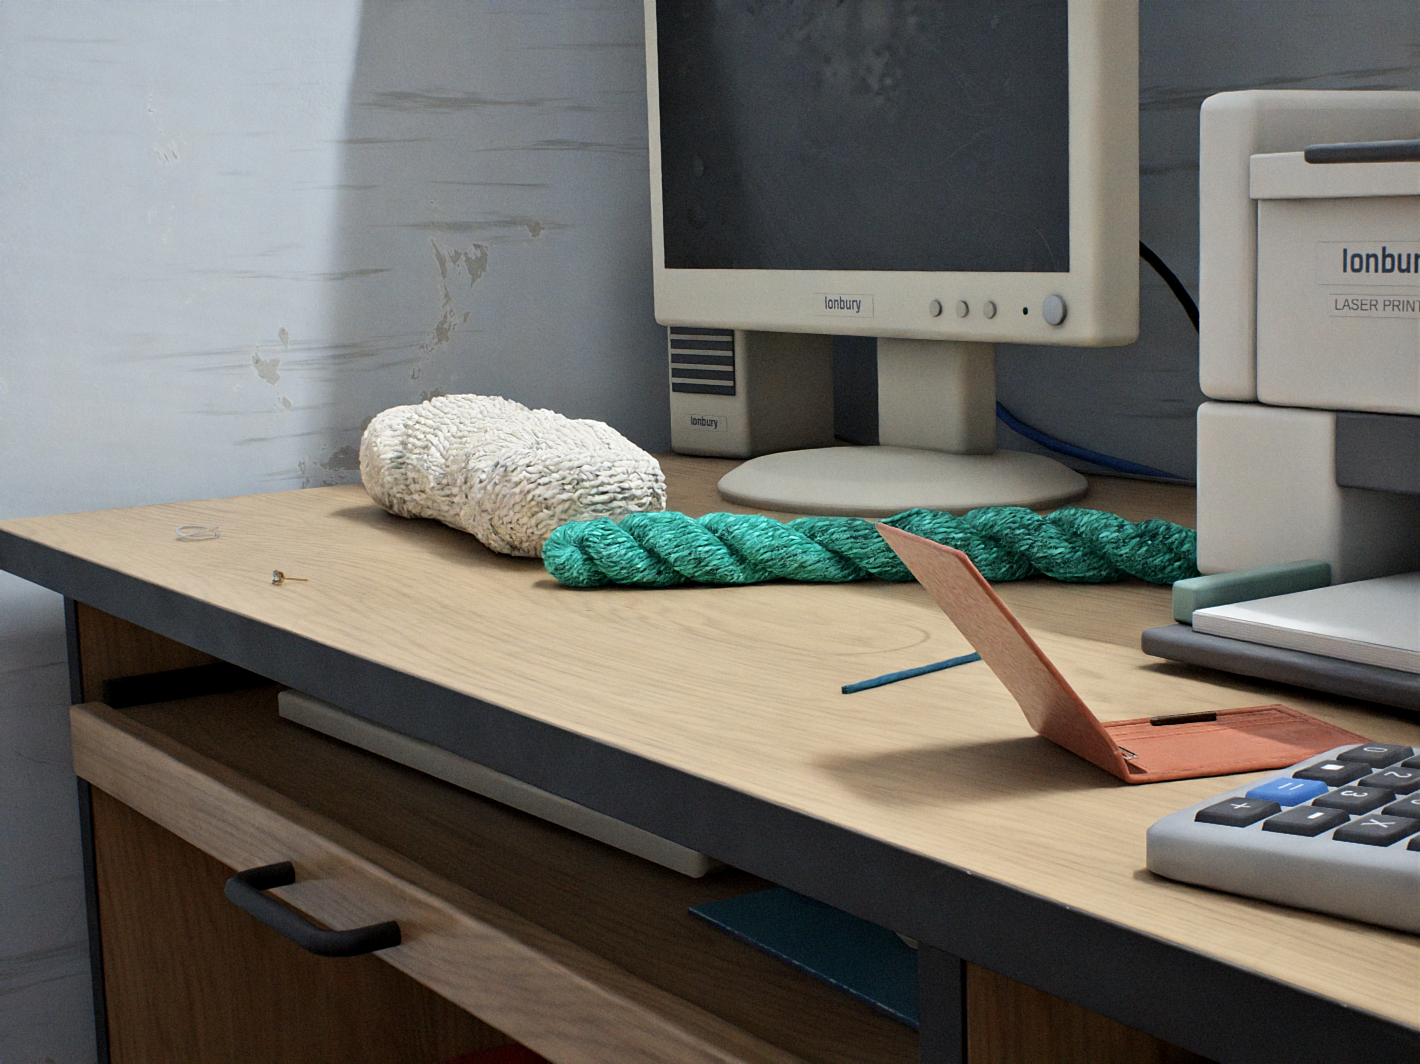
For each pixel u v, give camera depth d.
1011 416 1.297
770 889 0.818
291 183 1.272
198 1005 1.230
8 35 1.174
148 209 1.226
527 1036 0.757
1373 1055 0.411
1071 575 0.873
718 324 1.234
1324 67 1.091
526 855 0.881
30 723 1.219
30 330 1.197
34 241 1.193
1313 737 0.605
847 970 0.729
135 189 1.221
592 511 0.937
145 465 1.240
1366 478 0.738
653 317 1.419
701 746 0.630
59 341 1.206
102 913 1.193
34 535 1.106
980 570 0.879
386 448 1.106
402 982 1.301
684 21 1.228
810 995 0.715
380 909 0.849
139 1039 1.213
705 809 0.596
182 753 1.043
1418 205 0.709
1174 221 1.185
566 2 1.360
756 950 0.760
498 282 1.354
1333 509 0.753
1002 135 1.020
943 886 0.513
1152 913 0.472
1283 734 0.612
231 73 1.245
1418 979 0.428
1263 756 0.590
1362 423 0.737
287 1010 1.261
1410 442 0.721
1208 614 0.702
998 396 1.319
